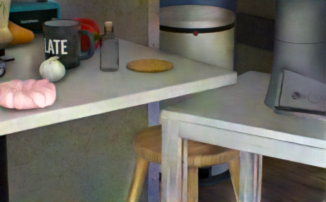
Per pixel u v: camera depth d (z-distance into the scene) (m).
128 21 2.623
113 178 2.717
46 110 1.640
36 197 2.556
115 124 2.676
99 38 2.063
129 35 2.636
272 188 3.291
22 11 2.198
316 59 1.842
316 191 3.266
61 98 1.715
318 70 1.834
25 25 2.210
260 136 1.775
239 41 4.177
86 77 1.863
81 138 2.609
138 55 2.050
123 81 1.834
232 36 3.298
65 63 1.914
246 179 2.236
